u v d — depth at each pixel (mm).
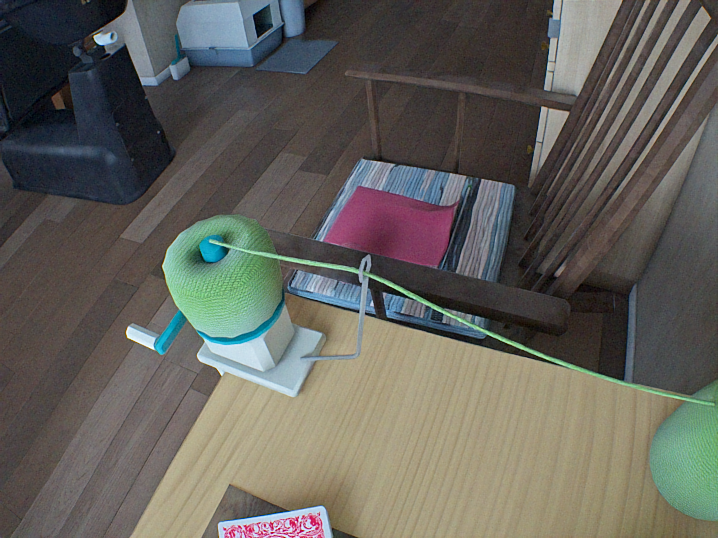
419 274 617
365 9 3102
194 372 1299
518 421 393
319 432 404
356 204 1007
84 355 1356
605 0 794
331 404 421
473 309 579
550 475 356
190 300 340
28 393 1263
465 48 2544
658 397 386
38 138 1815
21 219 1876
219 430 410
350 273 628
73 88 1524
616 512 323
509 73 2314
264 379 430
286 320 429
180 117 2277
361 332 362
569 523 325
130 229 1734
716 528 298
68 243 1721
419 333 464
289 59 2588
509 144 1889
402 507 353
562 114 1033
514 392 412
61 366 1330
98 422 1197
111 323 1436
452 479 365
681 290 898
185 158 2015
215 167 1943
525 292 583
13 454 1119
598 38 862
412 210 967
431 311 814
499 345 791
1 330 1443
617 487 338
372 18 2960
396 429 400
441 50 2539
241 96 2348
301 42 2749
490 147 1882
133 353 1353
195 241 367
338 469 380
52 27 1227
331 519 351
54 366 1331
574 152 764
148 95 2517
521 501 345
